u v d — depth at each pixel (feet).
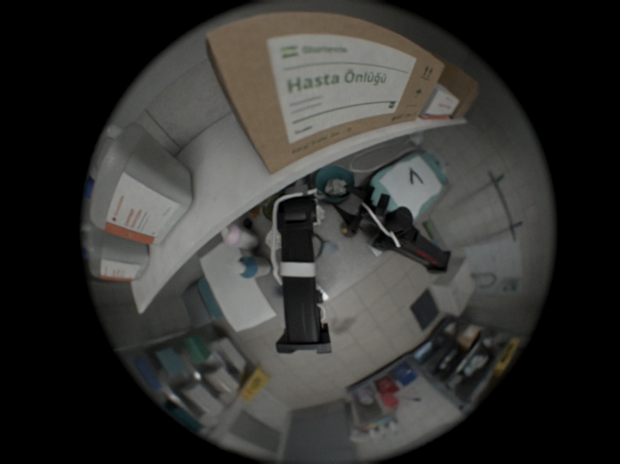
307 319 0.582
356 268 2.067
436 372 2.132
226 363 3.154
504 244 1.705
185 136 0.660
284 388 3.562
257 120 0.323
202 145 0.712
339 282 2.023
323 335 0.634
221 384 1.716
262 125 0.352
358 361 4.006
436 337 3.622
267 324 1.860
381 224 1.284
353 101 0.422
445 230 4.714
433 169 2.407
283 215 0.759
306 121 0.435
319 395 3.451
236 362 3.041
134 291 0.416
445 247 5.038
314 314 0.594
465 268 3.704
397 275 4.842
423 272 4.825
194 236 0.551
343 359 4.062
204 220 0.569
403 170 2.186
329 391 3.535
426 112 0.687
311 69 0.224
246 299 1.939
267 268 1.849
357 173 2.438
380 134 0.688
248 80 0.180
